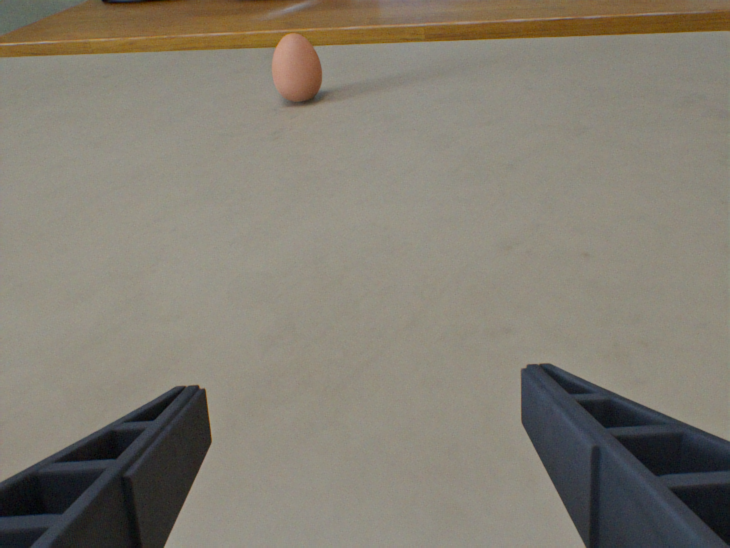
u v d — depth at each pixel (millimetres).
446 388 235
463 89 502
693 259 286
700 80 466
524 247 308
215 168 423
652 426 69
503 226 326
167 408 85
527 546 181
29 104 588
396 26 695
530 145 403
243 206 374
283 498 203
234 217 363
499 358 246
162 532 74
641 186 345
